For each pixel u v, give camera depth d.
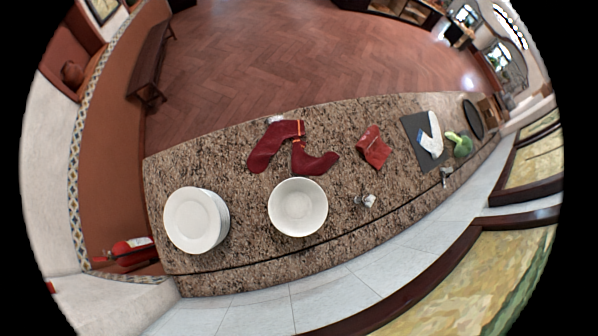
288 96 1.672
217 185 0.547
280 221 0.422
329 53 1.881
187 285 0.452
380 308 0.195
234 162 0.569
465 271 0.154
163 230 0.491
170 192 0.525
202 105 1.587
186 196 0.431
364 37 2.073
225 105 1.602
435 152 0.611
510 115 0.887
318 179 0.578
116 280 0.321
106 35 0.533
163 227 0.493
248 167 0.565
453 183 0.627
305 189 0.454
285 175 0.573
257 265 0.499
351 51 1.937
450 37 2.477
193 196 0.433
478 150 0.723
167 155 0.554
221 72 1.697
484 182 0.452
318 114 0.633
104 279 0.293
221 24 1.938
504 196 0.211
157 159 0.546
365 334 0.156
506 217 0.144
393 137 0.642
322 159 0.570
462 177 0.642
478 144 0.725
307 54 1.843
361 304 0.267
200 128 1.530
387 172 0.604
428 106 0.715
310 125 0.620
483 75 2.978
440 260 0.226
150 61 1.194
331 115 0.637
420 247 0.378
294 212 0.453
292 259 0.513
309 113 0.631
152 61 1.194
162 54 1.610
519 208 0.130
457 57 2.653
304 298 0.370
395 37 2.223
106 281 0.280
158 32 1.328
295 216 0.451
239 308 0.367
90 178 0.605
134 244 0.577
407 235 0.506
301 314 0.298
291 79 1.727
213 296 0.457
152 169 0.536
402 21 2.473
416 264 0.312
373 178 0.594
